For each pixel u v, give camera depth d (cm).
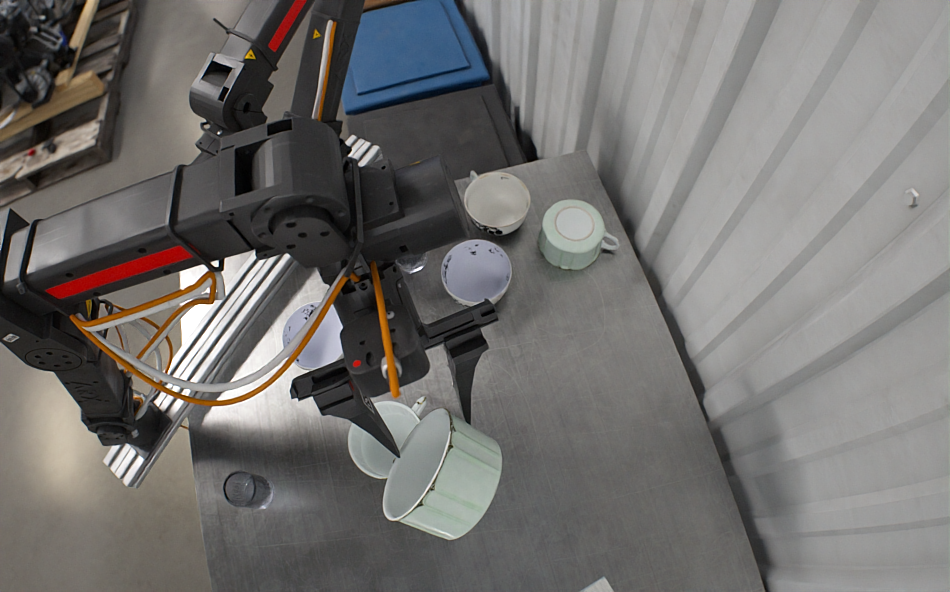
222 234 31.0
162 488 151.0
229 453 68.8
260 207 29.2
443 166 36.2
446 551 62.8
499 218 82.1
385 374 30.3
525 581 60.8
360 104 131.7
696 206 63.6
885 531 38.3
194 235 30.2
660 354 72.6
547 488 65.7
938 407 30.7
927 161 28.6
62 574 136.9
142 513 147.4
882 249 35.1
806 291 46.2
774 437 56.6
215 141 57.3
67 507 147.3
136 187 31.0
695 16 50.6
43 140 215.3
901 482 36.1
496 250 76.2
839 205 38.2
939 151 27.3
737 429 65.7
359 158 85.7
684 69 56.8
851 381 41.8
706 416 70.1
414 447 44.6
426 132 125.3
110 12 244.3
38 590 133.5
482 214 82.5
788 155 43.9
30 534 142.2
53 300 31.5
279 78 225.2
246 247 32.8
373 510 65.3
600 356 72.9
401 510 40.9
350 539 63.7
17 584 133.5
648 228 74.9
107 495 149.6
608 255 79.5
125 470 65.0
